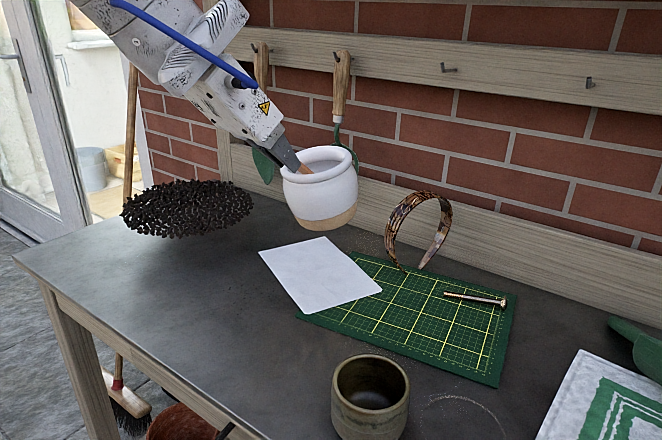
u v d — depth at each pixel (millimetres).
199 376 576
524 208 800
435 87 817
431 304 714
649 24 610
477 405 544
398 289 749
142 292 735
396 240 908
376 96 895
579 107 694
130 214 830
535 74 658
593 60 610
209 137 1249
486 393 560
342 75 798
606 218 728
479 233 797
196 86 395
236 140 1123
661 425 518
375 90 891
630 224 710
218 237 905
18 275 2267
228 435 613
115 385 1492
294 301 721
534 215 794
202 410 635
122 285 751
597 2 635
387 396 527
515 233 758
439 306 710
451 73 729
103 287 745
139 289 742
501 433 509
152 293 733
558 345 641
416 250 874
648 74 581
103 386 1001
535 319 692
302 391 558
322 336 648
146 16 310
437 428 514
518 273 781
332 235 922
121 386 1505
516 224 752
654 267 653
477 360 606
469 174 838
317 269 802
